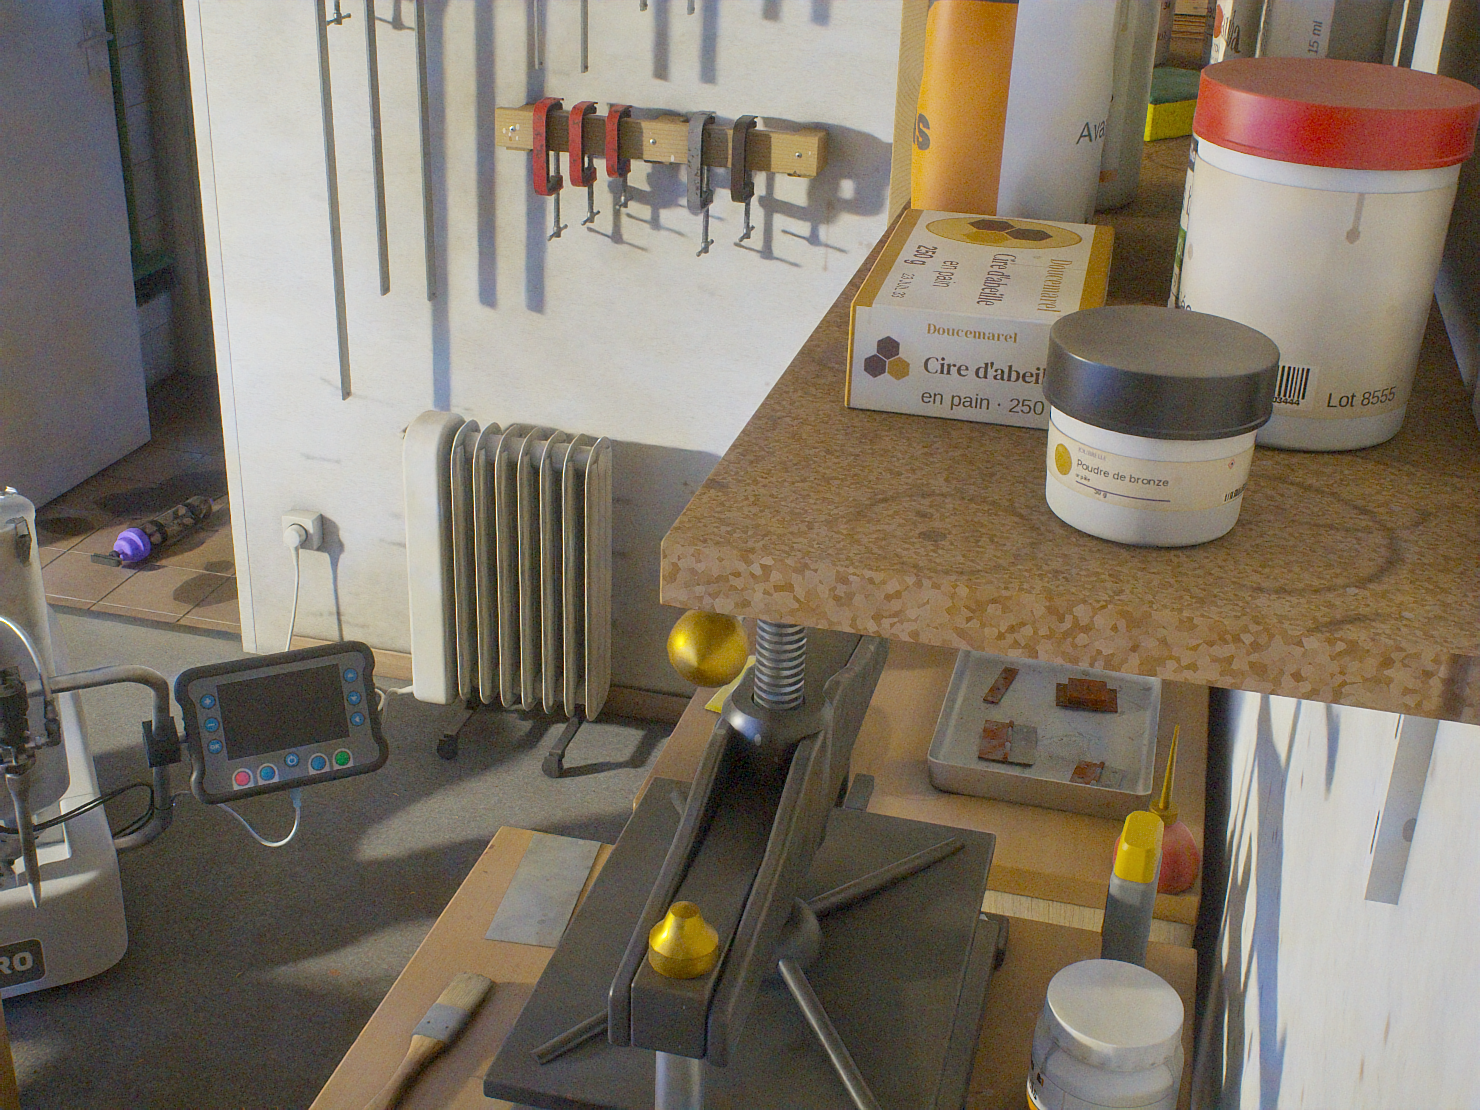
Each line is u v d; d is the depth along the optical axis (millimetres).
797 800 1080
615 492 3252
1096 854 1559
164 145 4789
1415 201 511
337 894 2891
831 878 1298
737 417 3133
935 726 1746
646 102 2947
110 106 4209
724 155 2824
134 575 3901
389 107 3062
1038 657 457
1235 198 524
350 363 3281
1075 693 1784
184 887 2894
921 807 1616
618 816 3122
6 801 2550
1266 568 468
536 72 2973
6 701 2327
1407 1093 605
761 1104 1086
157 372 4958
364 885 2915
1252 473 527
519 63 2974
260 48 3077
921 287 564
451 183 3090
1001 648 458
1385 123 496
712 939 967
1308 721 1068
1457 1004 546
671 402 3153
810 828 1129
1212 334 483
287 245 3216
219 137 3163
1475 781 565
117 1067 2512
